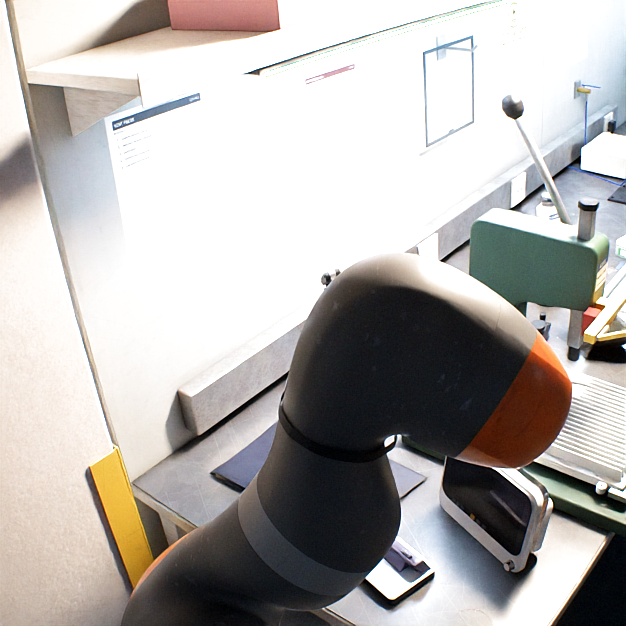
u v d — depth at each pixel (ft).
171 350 4.520
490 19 6.312
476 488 3.828
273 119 4.636
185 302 4.501
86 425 3.413
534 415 1.824
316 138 4.997
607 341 5.113
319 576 2.022
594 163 8.139
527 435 1.838
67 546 3.503
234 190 4.555
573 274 4.114
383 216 5.855
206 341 4.732
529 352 1.827
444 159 6.327
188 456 4.733
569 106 8.138
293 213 5.032
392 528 2.089
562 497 3.995
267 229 4.880
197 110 4.151
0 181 2.750
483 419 1.801
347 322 1.828
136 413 4.434
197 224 4.399
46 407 3.209
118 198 3.911
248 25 3.392
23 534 3.273
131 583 3.908
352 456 1.917
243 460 4.596
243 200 4.638
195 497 4.407
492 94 6.679
